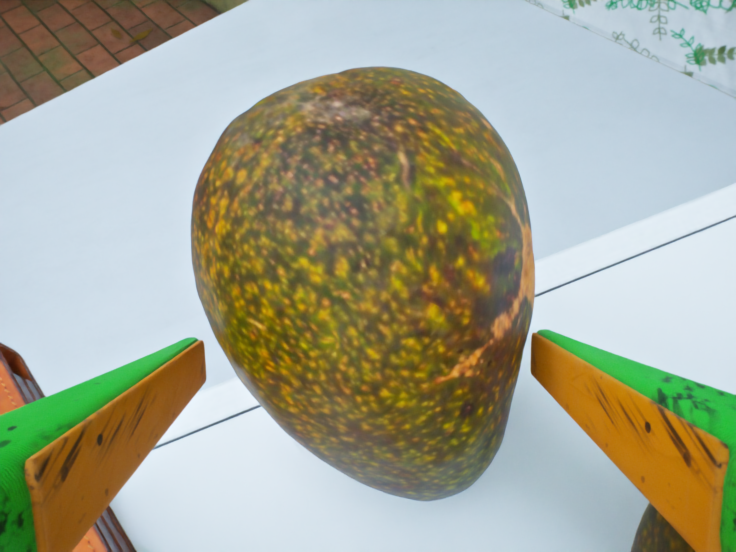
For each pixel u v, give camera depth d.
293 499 0.124
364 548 0.117
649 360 0.135
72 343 0.472
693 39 0.576
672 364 0.134
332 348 0.072
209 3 2.153
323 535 0.119
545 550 0.113
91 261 0.524
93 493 0.059
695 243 0.154
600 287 0.149
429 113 0.078
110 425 0.063
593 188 0.522
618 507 0.117
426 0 0.742
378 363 0.072
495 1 0.726
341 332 0.071
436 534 0.117
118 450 0.065
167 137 0.621
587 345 0.087
